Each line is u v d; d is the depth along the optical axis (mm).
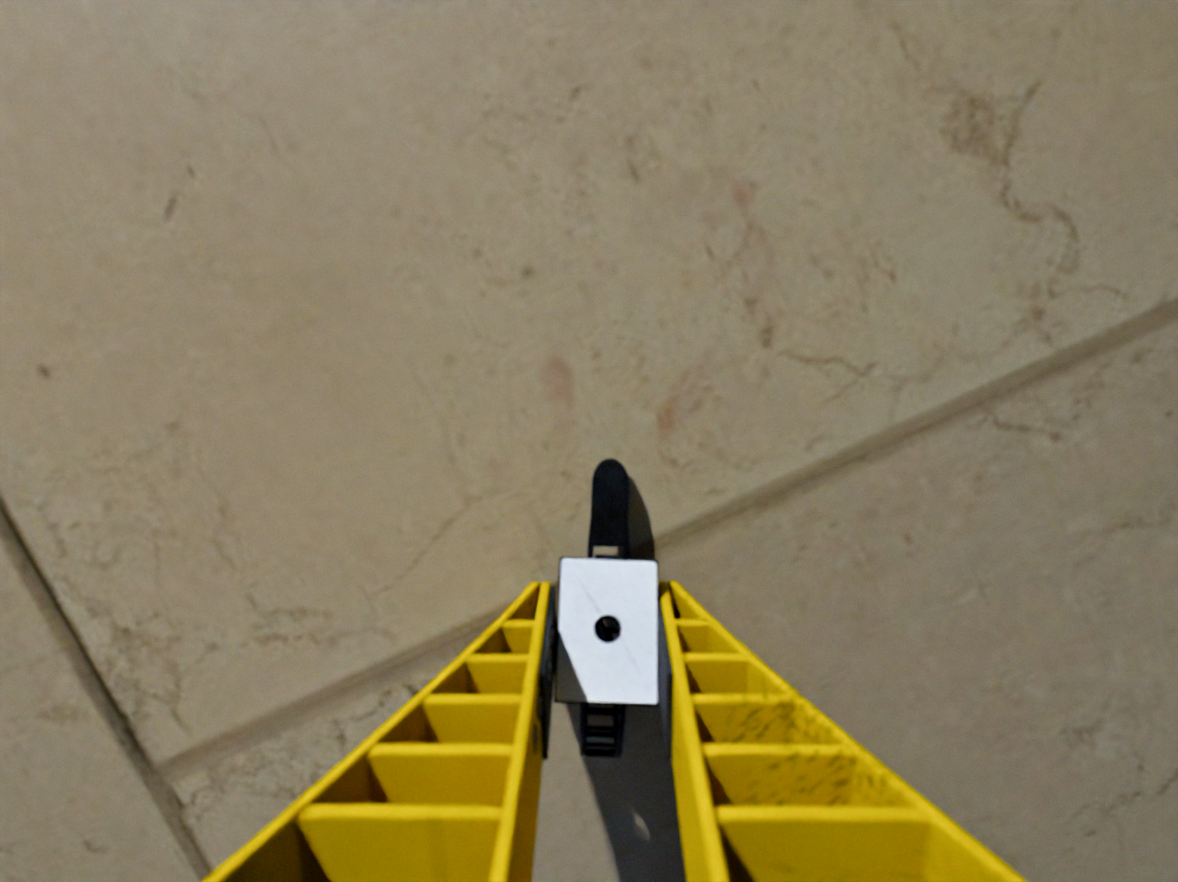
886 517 166
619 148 156
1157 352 160
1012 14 152
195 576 169
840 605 168
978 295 159
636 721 172
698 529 166
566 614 150
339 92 156
